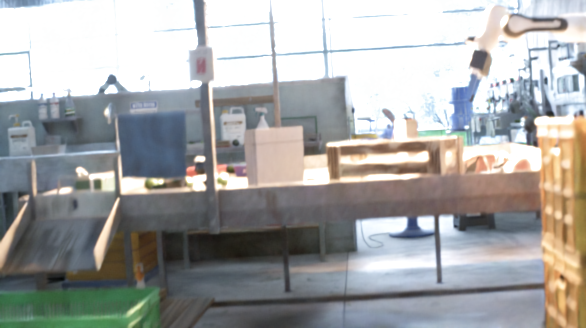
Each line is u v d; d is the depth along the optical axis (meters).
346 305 4.814
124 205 2.867
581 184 1.802
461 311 4.459
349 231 6.829
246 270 6.238
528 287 4.047
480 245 6.701
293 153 3.813
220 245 6.896
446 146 2.960
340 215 2.823
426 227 8.055
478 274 5.475
